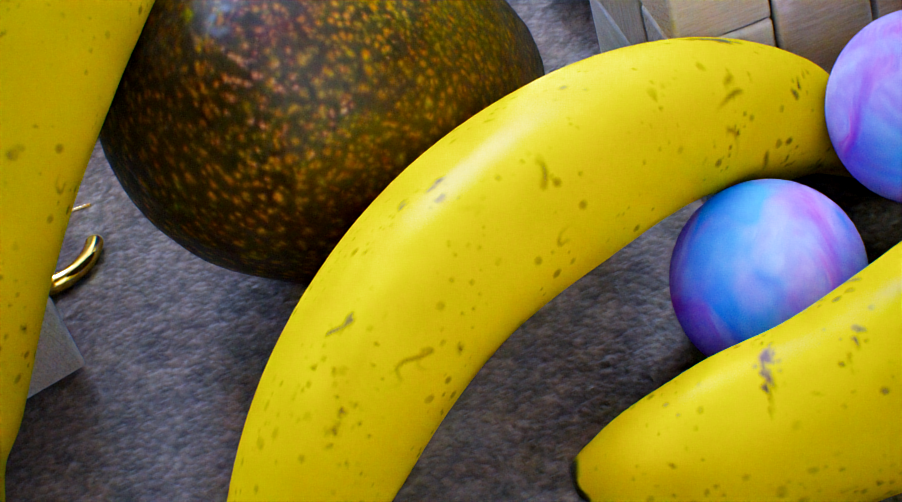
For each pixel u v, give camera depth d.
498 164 0.445
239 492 0.448
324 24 0.467
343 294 0.442
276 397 0.444
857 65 0.468
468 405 0.495
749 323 0.461
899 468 0.440
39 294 0.459
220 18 0.466
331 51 0.466
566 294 0.512
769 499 0.441
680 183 0.462
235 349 0.520
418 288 0.438
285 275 0.495
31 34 0.451
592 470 0.451
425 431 0.448
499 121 0.453
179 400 0.512
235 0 0.467
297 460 0.439
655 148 0.455
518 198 0.443
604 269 0.515
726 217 0.465
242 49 0.465
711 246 0.464
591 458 0.451
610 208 0.452
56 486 0.501
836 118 0.472
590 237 0.452
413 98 0.474
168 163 0.477
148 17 0.476
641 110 0.454
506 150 0.446
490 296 0.443
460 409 0.494
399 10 0.475
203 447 0.501
